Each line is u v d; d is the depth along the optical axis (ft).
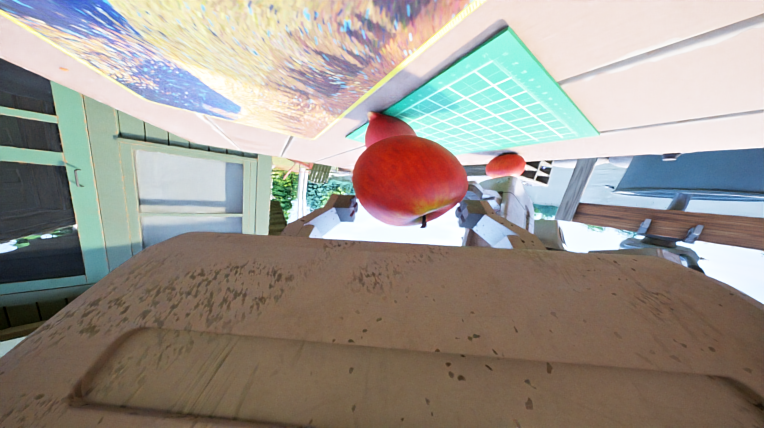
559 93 0.457
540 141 0.810
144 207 4.038
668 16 0.270
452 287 0.173
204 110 0.903
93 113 3.350
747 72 0.353
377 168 0.245
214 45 0.424
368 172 0.255
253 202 5.105
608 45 0.327
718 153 2.815
